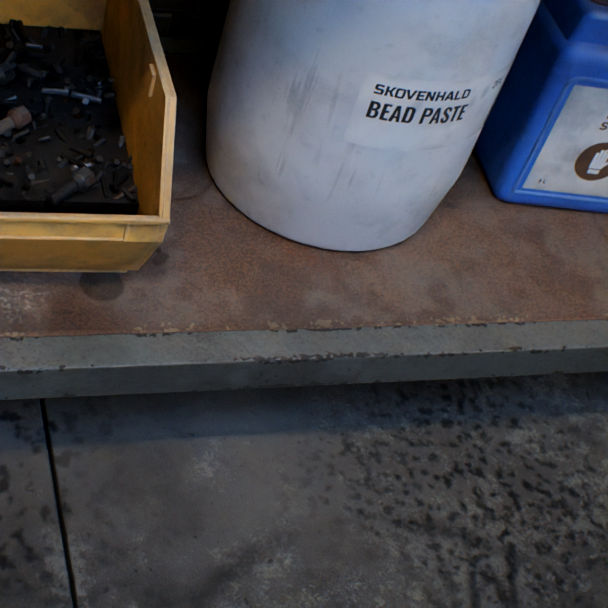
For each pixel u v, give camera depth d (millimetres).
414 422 1242
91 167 1010
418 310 1093
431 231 1190
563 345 1101
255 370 1008
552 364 1113
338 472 1168
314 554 1087
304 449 1181
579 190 1240
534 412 1292
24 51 1118
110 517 1070
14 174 987
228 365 994
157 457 1133
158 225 940
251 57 1030
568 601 1108
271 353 1009
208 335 1009
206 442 1161
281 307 1056
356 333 1051
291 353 1015
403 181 1055
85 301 1008
